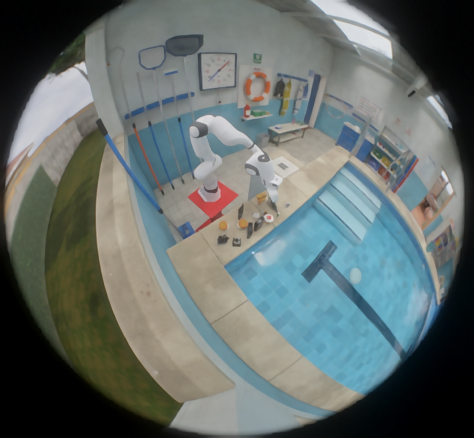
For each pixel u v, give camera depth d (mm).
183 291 655
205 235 934
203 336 408
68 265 1209
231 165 2684
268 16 764
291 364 419
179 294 562
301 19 732
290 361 433
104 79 589
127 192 639
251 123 2620
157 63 898
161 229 1176
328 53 1791
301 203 1110
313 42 1417
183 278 757
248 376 315
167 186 2343
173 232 1840
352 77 1989
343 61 1798
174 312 368
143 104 1176
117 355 627
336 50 1646
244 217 1024
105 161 843
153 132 1499
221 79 1558
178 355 252
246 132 2727
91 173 2710
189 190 2291
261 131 2957
